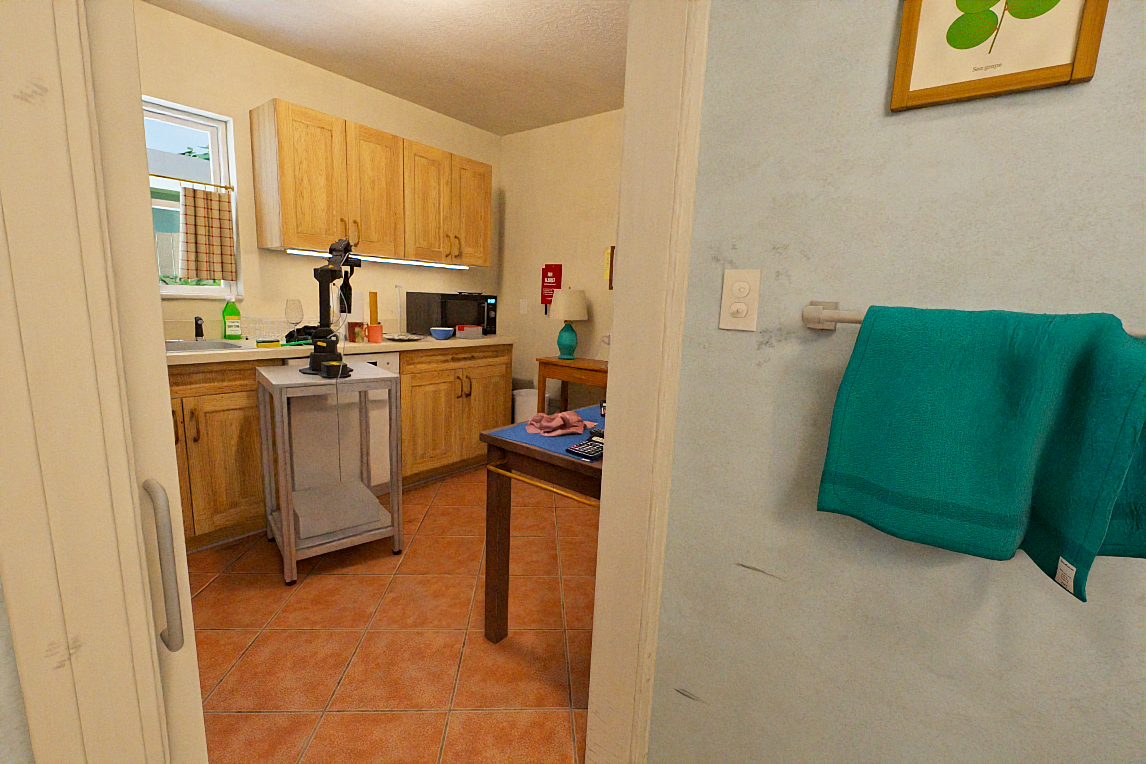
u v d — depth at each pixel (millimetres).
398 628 1792
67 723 349
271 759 1271
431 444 3104
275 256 2782
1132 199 625
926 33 727
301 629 1762
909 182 767
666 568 1120
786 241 887
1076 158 652
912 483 716
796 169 864
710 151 954
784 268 894
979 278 727
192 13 2293
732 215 942
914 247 772
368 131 2758
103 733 369
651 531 1069
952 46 710
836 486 798
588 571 2226
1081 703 707
